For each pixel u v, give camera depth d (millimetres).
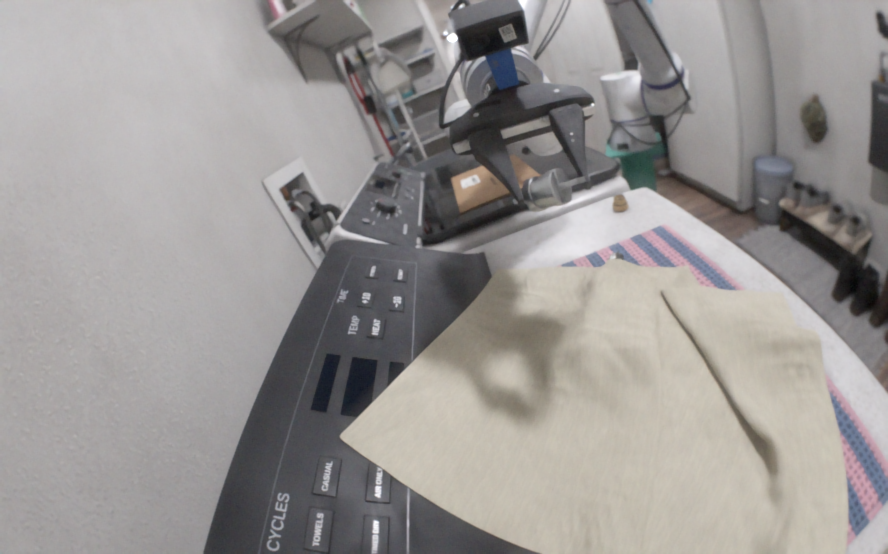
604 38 1660
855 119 554
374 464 236
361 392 299
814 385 154
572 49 2065
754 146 1293
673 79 724
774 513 107
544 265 489
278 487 198
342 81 1602
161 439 256
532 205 248
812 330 176
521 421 293
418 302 443
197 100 475
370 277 472
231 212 529
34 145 145
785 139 1122
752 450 160
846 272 690
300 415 261
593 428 255
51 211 177
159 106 373
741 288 283
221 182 518
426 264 535
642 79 811
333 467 225
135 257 302
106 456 176
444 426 282
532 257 519
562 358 325
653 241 419
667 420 225
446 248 678
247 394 429
